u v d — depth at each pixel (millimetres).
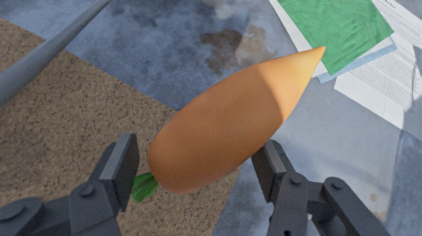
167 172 91
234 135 91
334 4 290
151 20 221
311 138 226
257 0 262
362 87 262
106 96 184
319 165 219
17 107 162
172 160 90
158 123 190
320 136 229
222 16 243
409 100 279
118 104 185
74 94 177
